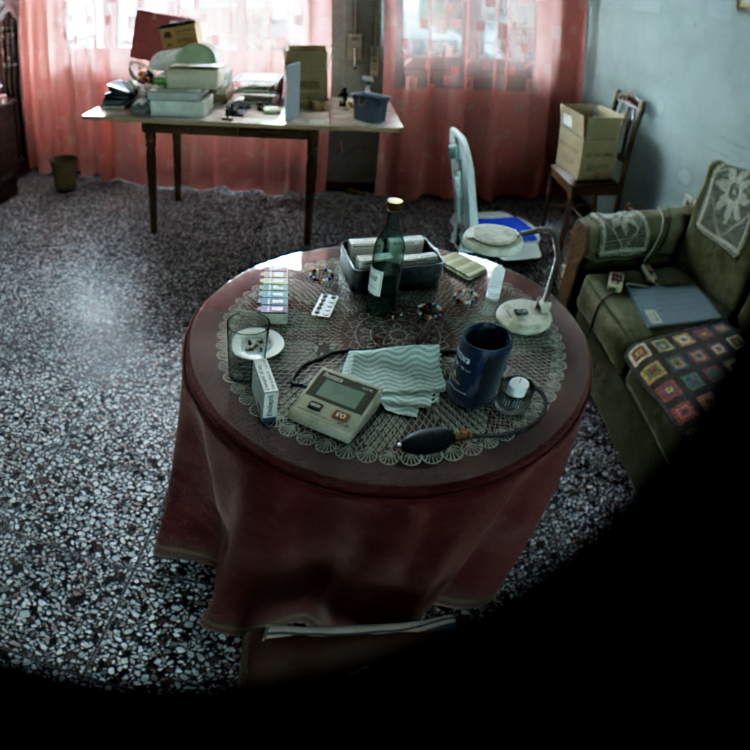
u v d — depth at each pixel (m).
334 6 3.729
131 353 2.079
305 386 0.848
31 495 1.263
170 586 0.950
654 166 2.193
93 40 4.070
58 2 4.041
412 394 0.807
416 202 3.591
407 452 0.655
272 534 0.686
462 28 3.546
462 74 3.592
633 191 2.407
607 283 1.497
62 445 1.511
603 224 1.615
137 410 1.720
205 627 0.776
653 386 0.918
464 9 3.515
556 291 2.194
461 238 2.765
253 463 0.721
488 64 3.384
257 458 0.724
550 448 0.608
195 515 0.985
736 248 1.079
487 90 3.574
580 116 2.473
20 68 4.297
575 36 3.127
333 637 0.502
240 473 0.740
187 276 2.750
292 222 3.401
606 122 2.380
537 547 0.838
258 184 3.941
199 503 0.969
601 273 1.612
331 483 0.643
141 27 3.703
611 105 2.792
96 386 1.851
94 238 3.209
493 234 0.954
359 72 3.760
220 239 3.192
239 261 2.905
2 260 2.870
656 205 2.120
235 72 3.763
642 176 2.319
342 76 3.795
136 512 1.231
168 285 2.658
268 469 0.699
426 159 3.625
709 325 1.033
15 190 3.909
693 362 0.911
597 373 1.326
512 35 3.467
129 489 1.328
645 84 2.351
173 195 3.933
